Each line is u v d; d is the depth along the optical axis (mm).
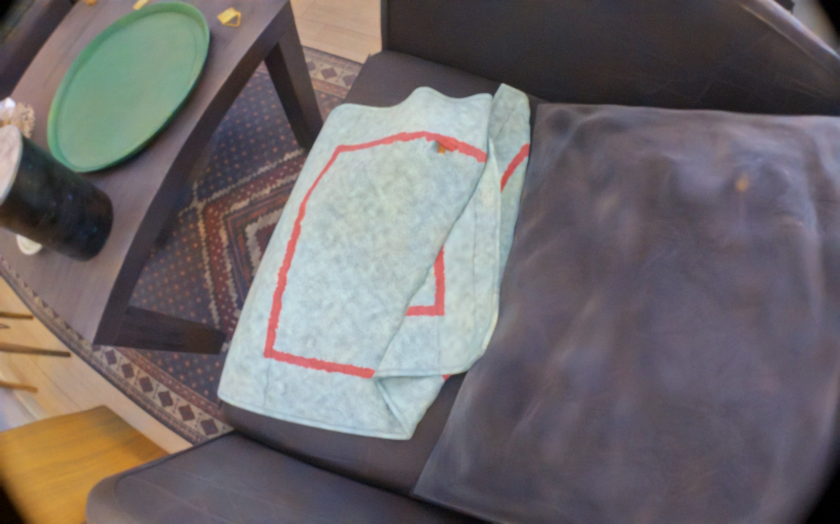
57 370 807
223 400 443
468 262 457
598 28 399
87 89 491
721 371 251
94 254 432
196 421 809
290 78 676
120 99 486
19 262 426
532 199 444
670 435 258
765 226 269
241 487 300
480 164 431
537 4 403
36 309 836
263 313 452
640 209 354
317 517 302
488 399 360
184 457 315
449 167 412
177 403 815
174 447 794
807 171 259
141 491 211
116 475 224
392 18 513
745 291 265
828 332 207
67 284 426
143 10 514
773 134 303
